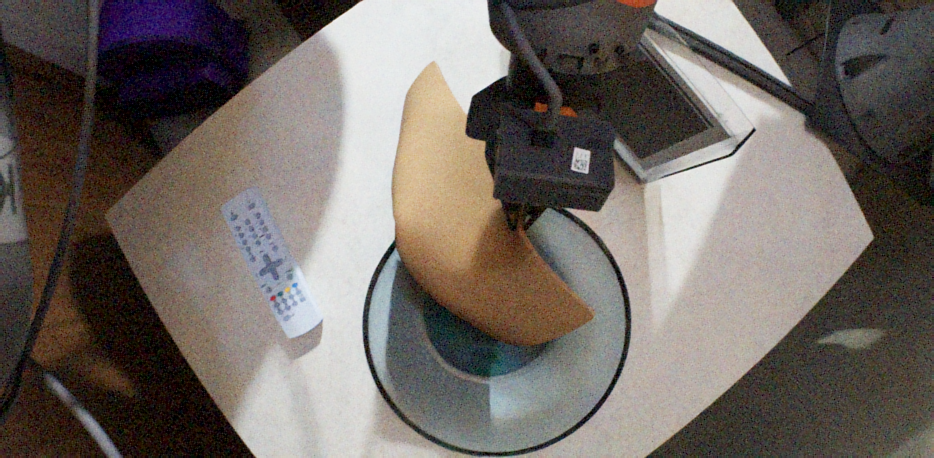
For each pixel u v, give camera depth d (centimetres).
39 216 70.1
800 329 98.8
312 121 66.3
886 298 80.9
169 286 65.5
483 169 48.6
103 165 101.5
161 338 87.9
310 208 65.9
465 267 50.5
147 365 78.6
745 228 66.0
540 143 30.5
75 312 67.7
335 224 65.8
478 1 66.9
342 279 65.6
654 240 65.9
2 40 12.2
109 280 82.0
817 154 66.4
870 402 62.9
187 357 65.2
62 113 93.1
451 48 66.6
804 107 64.6
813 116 63.9
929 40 45.9
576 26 27.9
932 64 46.2
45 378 17.6
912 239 87.8
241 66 134.8
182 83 118.3
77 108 101.0
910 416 52.7
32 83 84.7
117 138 115.0
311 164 66.1
